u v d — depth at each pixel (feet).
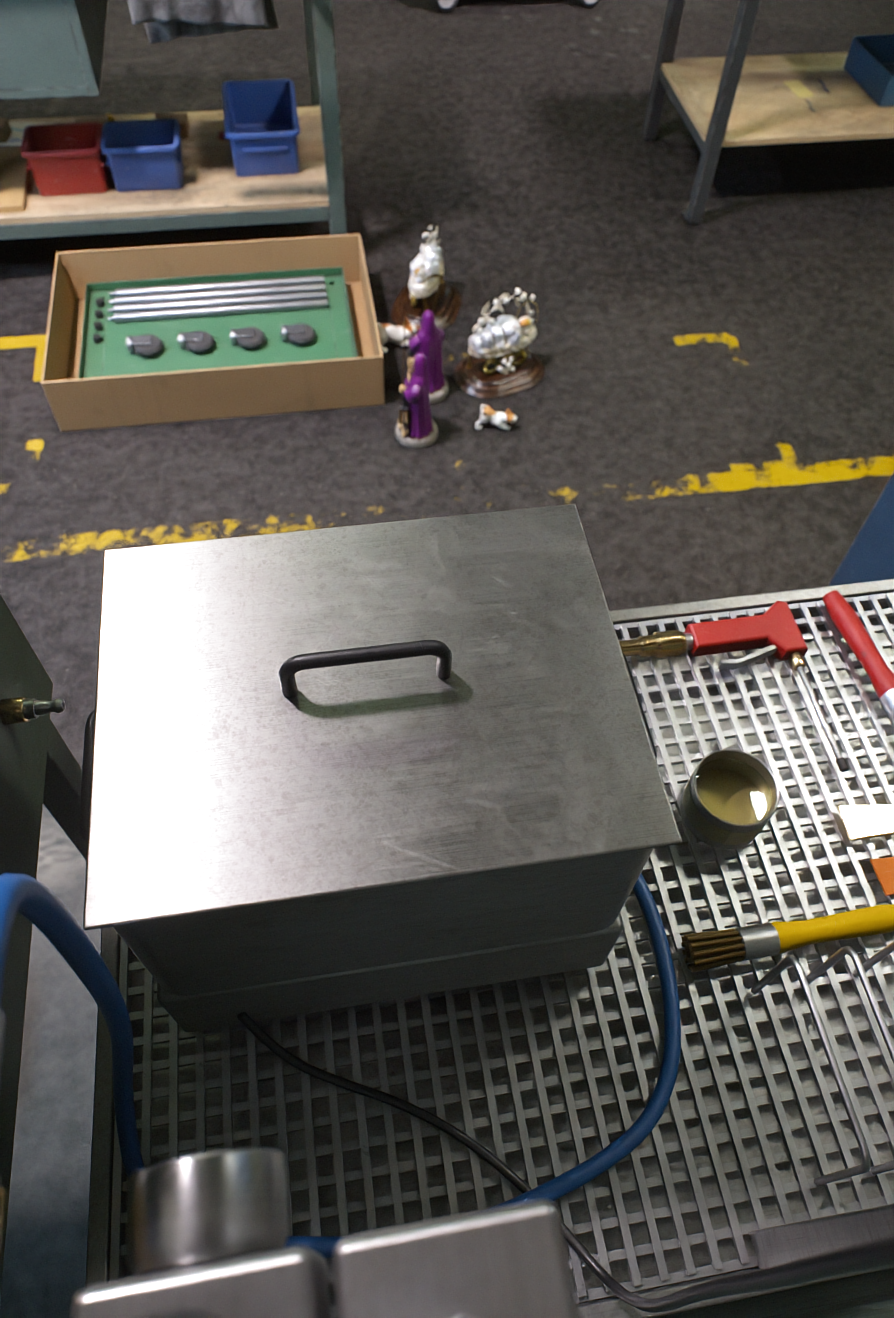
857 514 7.403
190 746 1.902
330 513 7.203
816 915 2.852
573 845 1.813
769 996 2.551
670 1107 2.400
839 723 3.045
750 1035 2.505
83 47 7.152
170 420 7.677
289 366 7.435
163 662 2.012
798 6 12.596
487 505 7.310
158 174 8.292
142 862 1.762
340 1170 2.281
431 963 2.241
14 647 2.725
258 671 2.008
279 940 1.929
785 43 11.966
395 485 7.393
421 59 11.363
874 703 3.289
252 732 1.925
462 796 1.862
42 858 5.585
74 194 8.321
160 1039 2.443
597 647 2.076
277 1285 0.776
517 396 8.030
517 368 8.093
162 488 7.284
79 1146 4.748
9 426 7.601
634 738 1.951
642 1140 2.308
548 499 7.370
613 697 2.005
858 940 2.666
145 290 8.311
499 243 9.280
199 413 7.667
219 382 7.450
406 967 2.235
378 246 9.176
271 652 2.037
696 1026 2.511
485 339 7.726
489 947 2.212
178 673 1.998
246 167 8.516
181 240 9.111
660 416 7.956
